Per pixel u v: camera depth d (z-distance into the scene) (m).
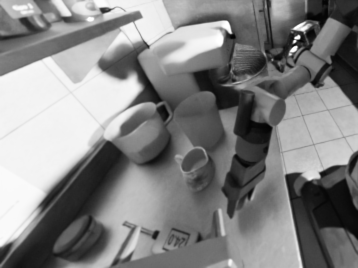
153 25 0.906
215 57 0.756
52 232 0.373
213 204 0.410
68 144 0.446
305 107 1.685
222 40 0.750
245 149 0.339
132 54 0.722
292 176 1.136
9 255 0.312
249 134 0.341
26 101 0.382
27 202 0.355
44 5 0.445
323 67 0.498
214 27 0.868
